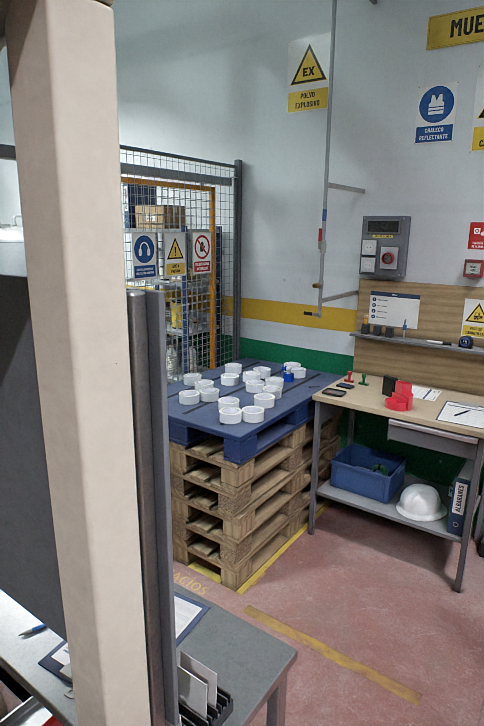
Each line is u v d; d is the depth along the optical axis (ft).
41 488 2.554
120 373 1.643
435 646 7.019
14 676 3.263
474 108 8.049
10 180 16.138
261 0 9.798
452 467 9.557
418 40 8.318
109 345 1.585
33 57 1.307
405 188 8.976
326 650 6.946
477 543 9.388
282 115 10.074
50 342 1.539
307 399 9.016
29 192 1.441
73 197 1.387
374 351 9.931
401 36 8.458
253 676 3.241
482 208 8.310
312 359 10.885
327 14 9.107
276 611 7.669
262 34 9.944
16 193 16.089
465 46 7.934
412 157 8.790
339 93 9.300
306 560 8.878
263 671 3.280
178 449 8.158
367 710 6.053
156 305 1.773
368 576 8.473
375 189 9.297
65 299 1.446
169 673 2.231
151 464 1.953
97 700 1.881
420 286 9.130
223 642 3.513
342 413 10.731
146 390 1.863
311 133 9.796
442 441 7.713
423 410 8.138
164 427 1.896
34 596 2.890
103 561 1.717
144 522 1.976
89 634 1.799
